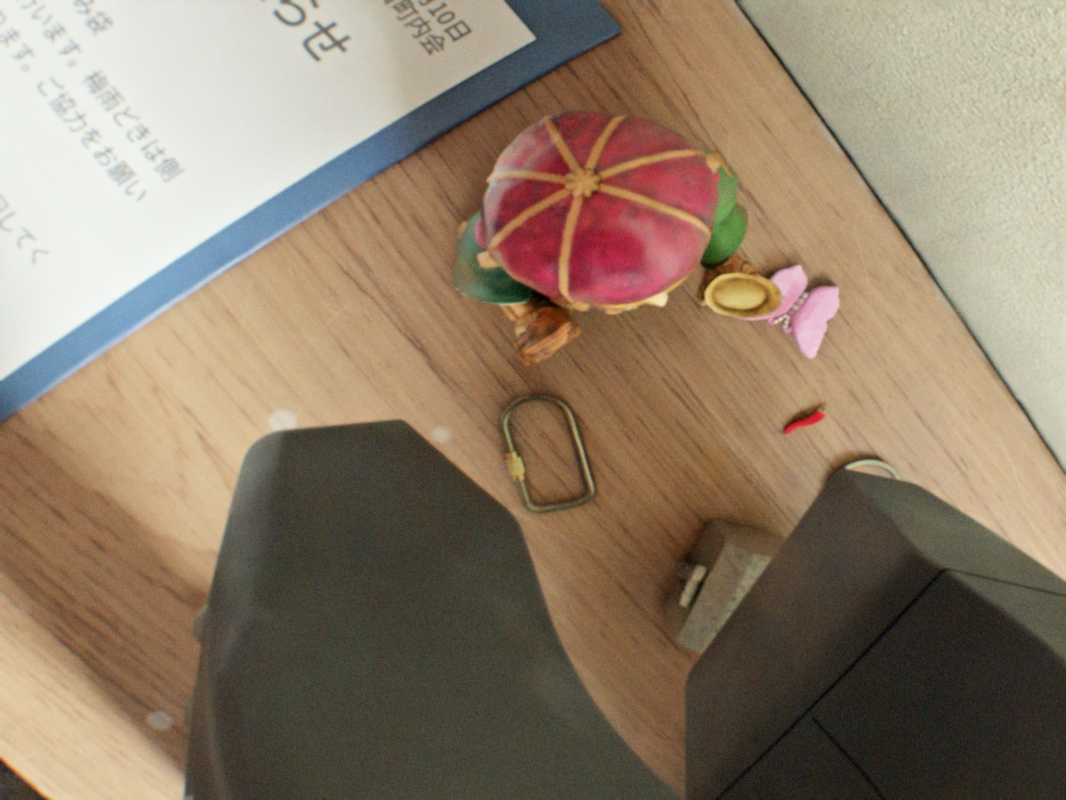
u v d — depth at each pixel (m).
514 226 0.162
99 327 0.256
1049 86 0.193
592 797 0.051
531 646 0.063
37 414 0.255
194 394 0.268
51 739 0.258
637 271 0.165
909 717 0.098
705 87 0.304
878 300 0.325
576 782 0.052
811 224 0.317
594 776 0.053
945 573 0.098
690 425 0.311
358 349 0.281
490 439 0.294
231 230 0.265
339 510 0.075
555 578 0.302
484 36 0.280
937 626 0.097
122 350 0.261
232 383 0.271
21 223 0.247
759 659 0.125
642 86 0.299
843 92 0.291
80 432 0.259
